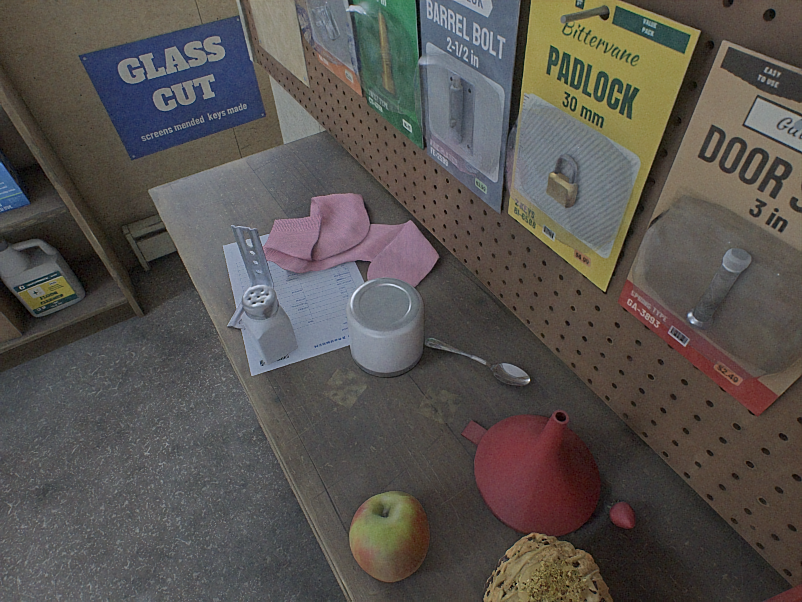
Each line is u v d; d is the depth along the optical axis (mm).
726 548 487
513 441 512
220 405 1607
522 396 599
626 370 506
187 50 1632
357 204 821
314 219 795
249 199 855
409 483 533
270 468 1469
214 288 721
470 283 721
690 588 465
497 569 419
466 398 599
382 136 753
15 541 1346
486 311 686
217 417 1579
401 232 776
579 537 495
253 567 1297
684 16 319
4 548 1335
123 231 1860
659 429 501
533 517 488
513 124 498
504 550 488
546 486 482
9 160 1557
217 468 1471
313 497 524
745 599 459
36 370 1704
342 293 710
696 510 511
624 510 488
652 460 546
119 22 1488
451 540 495
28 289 1618
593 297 503
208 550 1325
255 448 1510
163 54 1602
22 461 1493
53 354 1746
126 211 1861
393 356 586
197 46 1641
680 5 319
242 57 1739
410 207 772
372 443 563
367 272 736
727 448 437
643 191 400
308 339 658
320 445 562
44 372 1698
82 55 1488
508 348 645
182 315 1855
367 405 594
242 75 1777
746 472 430
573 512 490
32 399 1630
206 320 1838
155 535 1351
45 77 1474
